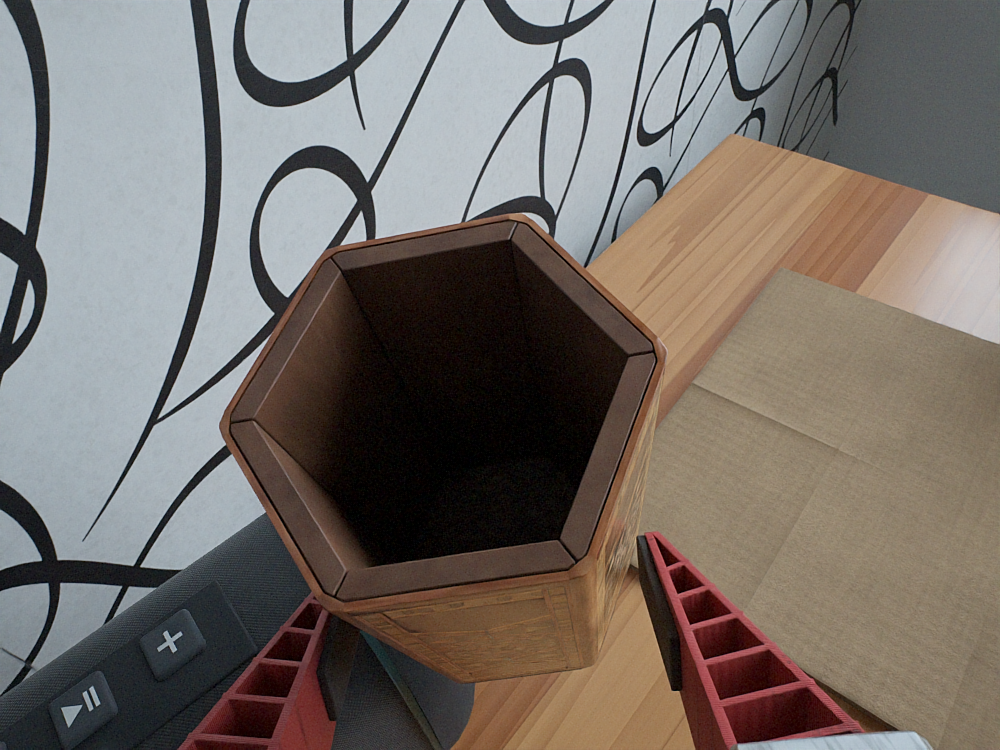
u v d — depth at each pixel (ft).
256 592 0.733
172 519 1.090
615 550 0.427
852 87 2.583
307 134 0.964
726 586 1.002
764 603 0.980
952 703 0.874
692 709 0.418
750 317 1.321
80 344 0.857
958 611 0.941
